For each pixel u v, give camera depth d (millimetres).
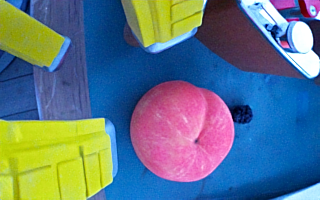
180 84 177
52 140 52
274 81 265
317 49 255
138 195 256
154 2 55
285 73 176
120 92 212
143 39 72
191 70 227
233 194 303
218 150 180
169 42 79
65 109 200
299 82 279
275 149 302
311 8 166
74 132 62
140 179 251
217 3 139
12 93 765
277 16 122
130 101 218
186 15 67
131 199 255
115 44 194
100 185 73
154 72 216
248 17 128
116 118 220
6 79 735
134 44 169
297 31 122
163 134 166
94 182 70
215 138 175
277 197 334
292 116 294
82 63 191
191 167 179
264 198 328
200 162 179
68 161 57
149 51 80
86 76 196
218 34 176
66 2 163
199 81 234
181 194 275
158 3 56
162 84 183
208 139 174
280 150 307
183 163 175
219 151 181
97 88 203
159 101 166
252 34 143
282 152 309
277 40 137
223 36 174
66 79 191
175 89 171
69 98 198
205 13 159
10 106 779
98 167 74
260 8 120
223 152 185
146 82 217
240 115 246
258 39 144
